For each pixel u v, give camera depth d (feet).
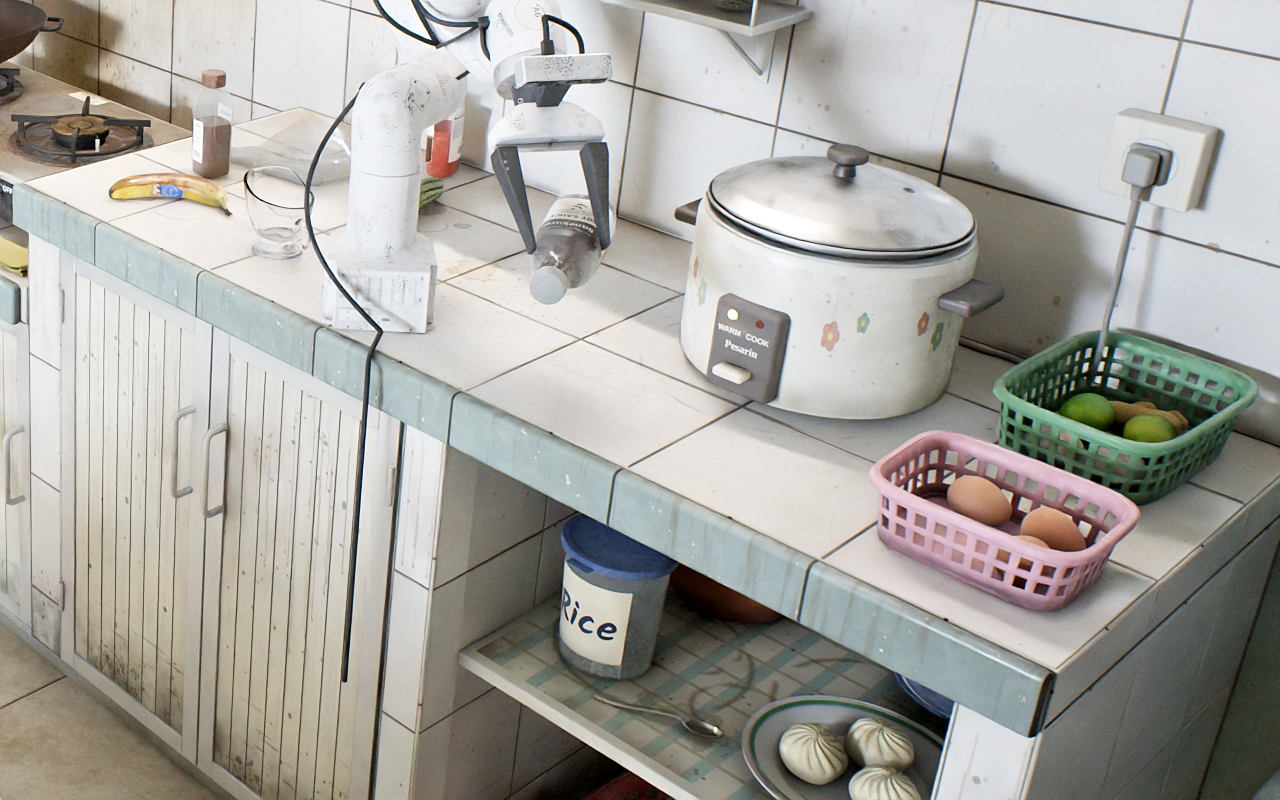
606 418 5.622
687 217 6.038
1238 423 5.556
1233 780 5.857
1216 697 5.637
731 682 6.235
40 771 7.931
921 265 5.321
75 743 8.117
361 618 6.515
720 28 6.254
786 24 6.294
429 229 7.163
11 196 8.368
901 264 5.316
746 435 5.520
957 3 5.960
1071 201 5.810
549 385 5.840
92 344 7.536
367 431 6.241
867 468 5.326
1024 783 4.521
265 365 6.599
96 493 7.794
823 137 6.478
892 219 5.393
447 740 6.571
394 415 6.012
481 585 6.379
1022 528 4.840
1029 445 5.259
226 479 6.988
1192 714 5.487
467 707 6.592
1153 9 5.470
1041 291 5.962
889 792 5.486
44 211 7.471
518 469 5.603
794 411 5.576
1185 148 5.389
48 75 10.439
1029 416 5.222
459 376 5.902
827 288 5.369
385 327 6.223
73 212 7.321
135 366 7.313
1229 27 5.311
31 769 7.943
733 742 5.923
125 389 7.414
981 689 4.481
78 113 9.236
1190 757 5.663
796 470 5.313
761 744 5.832
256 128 8.386
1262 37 5.246
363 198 6.205
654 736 5.951
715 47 6.754
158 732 7.829
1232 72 5.334
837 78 6.378
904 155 6.241
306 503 6.616
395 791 6.593
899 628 4.630
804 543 4.925
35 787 7.829
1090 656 4.516
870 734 5.750
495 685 6.297
